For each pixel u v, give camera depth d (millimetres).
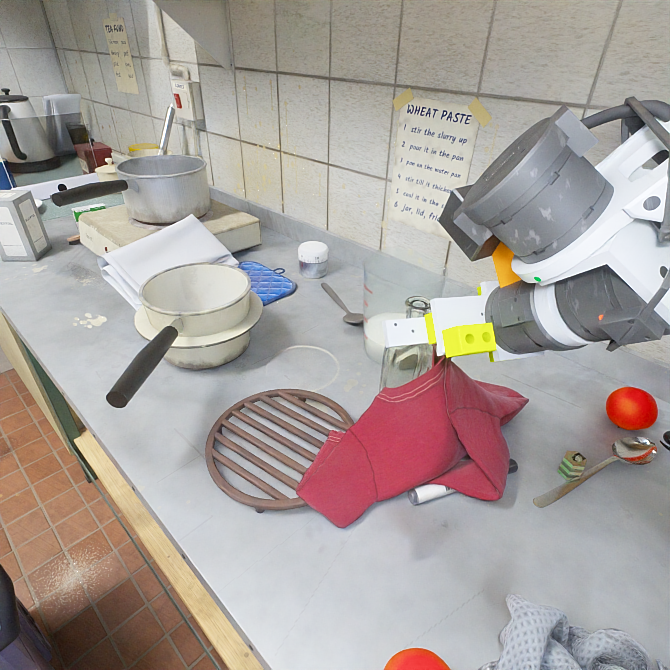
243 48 935
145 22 1152
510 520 452
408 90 705
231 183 1169
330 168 896
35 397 1586
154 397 590
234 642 936
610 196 218
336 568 407
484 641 361
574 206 214
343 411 552
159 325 596
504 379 639
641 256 214
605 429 562
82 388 602
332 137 859
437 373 433
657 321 220
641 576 408
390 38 694
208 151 1185
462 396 452
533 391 619
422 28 653
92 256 950
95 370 634
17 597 1108
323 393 605
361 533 436
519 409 556
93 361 651
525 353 329
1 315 1178
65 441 1426
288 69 869
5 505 1422
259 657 359
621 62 508
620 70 512
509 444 537
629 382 632
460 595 390
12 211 860
